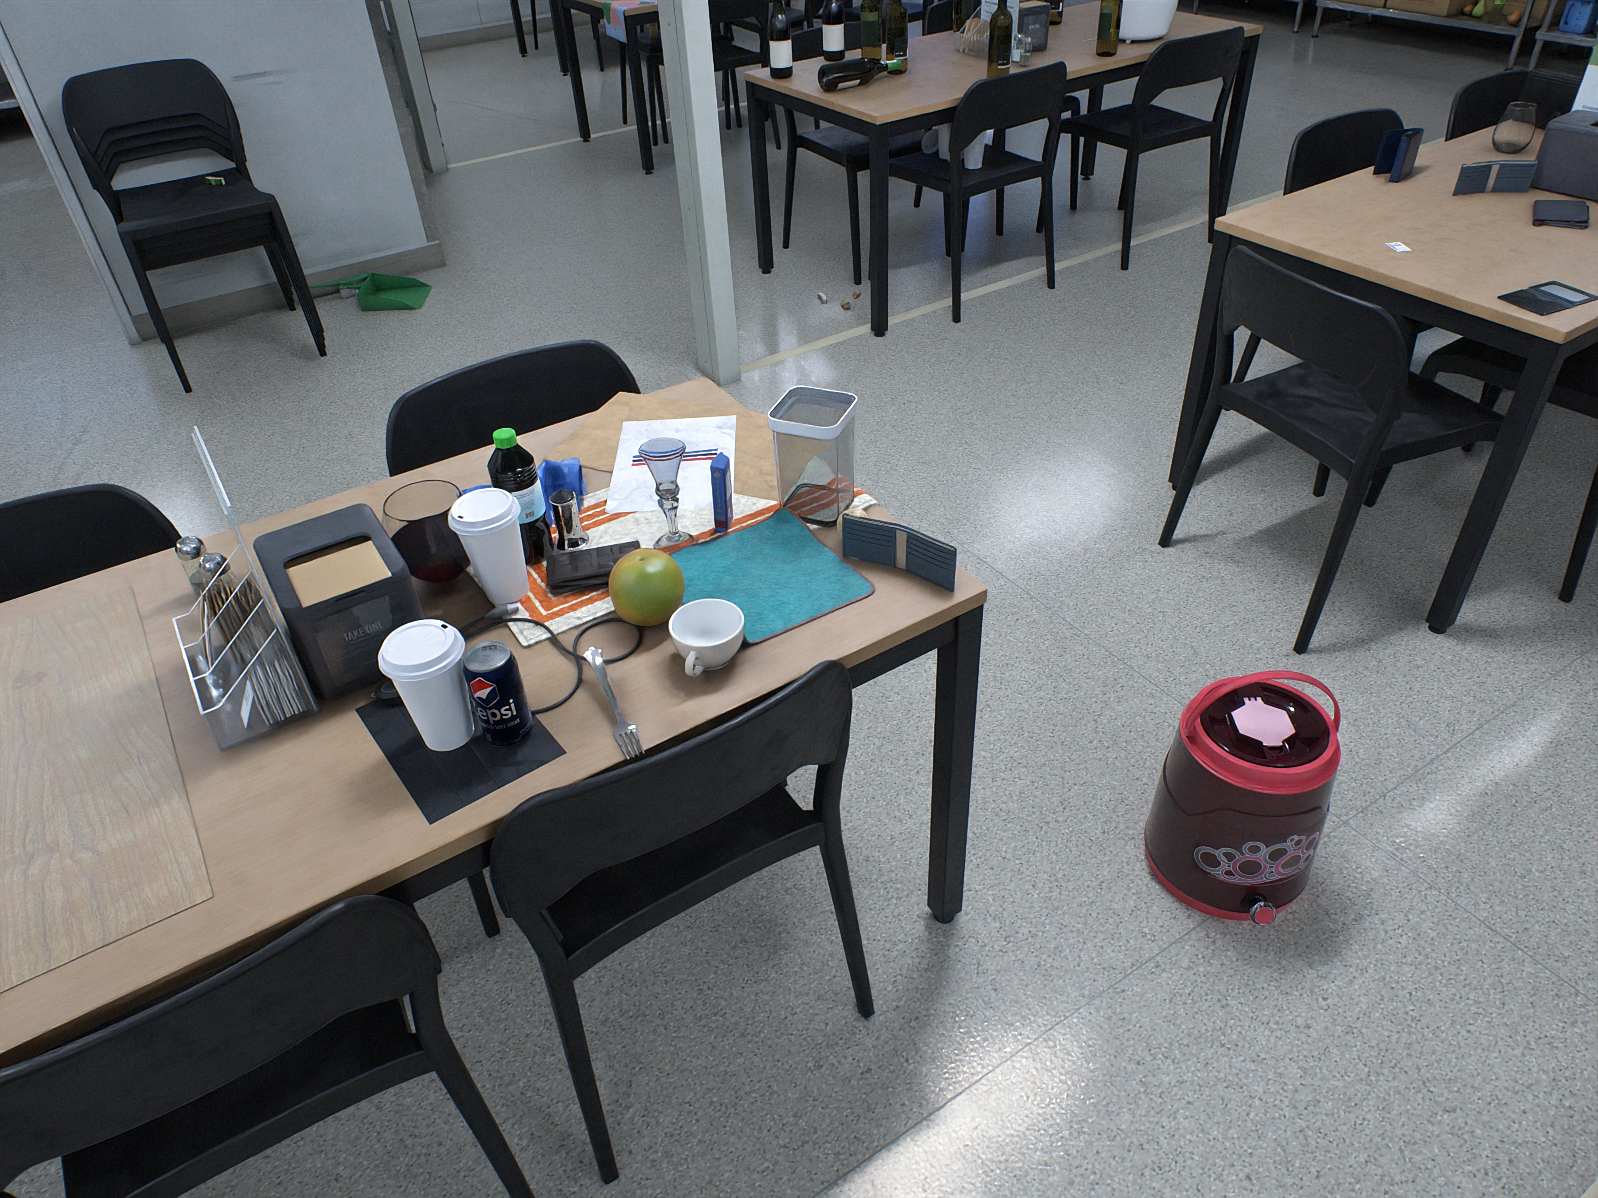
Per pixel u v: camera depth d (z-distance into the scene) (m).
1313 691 2.340
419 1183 1.613
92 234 3.827
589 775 1.242
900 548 1.504
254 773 1.268
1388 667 2.388
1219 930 1.888
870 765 2.229
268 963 1.008
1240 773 1.734
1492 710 2.272
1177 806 1.854
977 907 1.947
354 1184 1.616
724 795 1.288
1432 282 2.202
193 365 3.900
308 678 1.397
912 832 2.088
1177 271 4.165
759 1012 1.805
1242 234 2.495
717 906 1.974
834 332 3.875
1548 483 2.921
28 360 3.999
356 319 4.161
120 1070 0.979
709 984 1.850
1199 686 2.368
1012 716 2.322
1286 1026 1.744
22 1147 0.994
